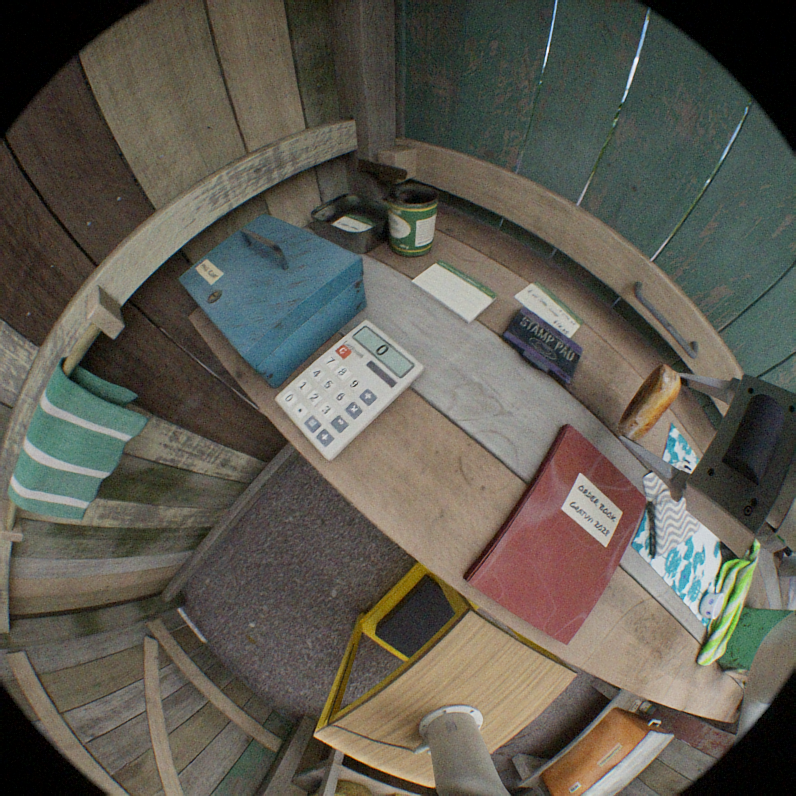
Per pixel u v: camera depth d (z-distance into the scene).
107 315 0.192
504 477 0.294
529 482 0.292
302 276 0.281
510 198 0.343
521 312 0.354
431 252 0.417
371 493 0.291
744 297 0.134
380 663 0.912
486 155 0.313
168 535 0.713
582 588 0.228
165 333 0.394
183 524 0.767
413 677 0.327
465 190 0.386
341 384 0.312
